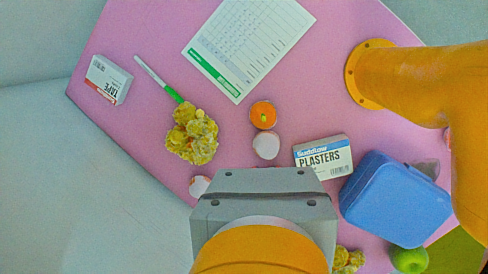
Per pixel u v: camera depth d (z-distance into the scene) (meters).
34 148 0.372
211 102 0.443
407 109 0.198
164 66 0.461
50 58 0.518
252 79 0.413
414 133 0.335
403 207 0.291
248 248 0.086
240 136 0.436
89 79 0.488
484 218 0.106
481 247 0.677
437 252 0.788
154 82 0.473
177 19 0.440
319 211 0.116
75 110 0.534
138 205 0.418
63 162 0.392
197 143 0.397
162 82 0.458
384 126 0.354
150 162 0.505
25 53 0.437
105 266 0.279
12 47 0.395
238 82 0.421
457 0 0.759
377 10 0.332
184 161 0.479
